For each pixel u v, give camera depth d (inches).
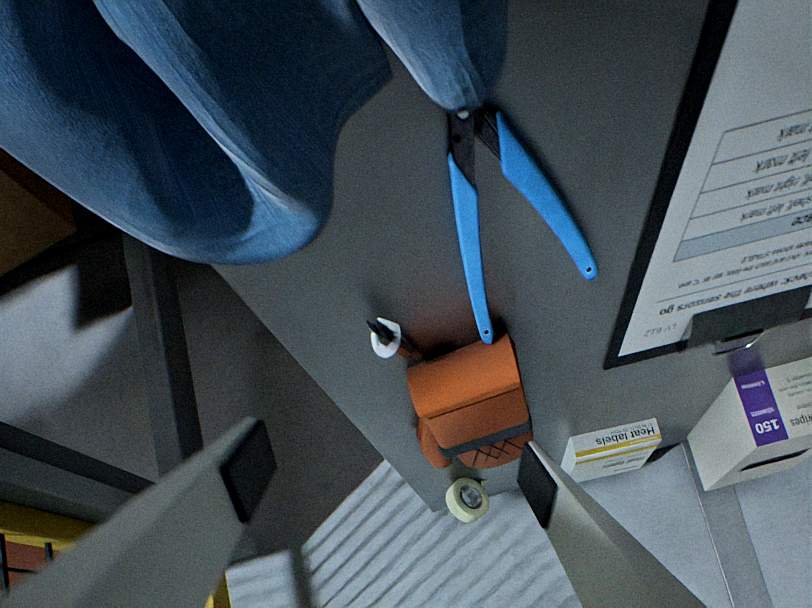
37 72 4.20
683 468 21.48
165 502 2.43
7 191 17.59
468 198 6.99
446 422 11.38
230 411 24.82
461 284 8.94
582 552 3.45
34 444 13.52
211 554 2.87
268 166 5.23
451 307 9.46
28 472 12.06
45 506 13.06
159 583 2.25
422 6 3.91
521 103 6.19
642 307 10.77
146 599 2.13
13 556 14.80
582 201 7.84
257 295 8.08
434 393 10.56
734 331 12.09
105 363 26.16
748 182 8.15
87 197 5.46
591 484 21.95
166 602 2.31
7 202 17.93
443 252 8.15
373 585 22.78
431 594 22.36
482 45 4.38
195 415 21.08
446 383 10.48
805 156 7.92
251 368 24.93
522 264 8.83
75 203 22.49
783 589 20.38
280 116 5.01
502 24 4.50
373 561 22.91
